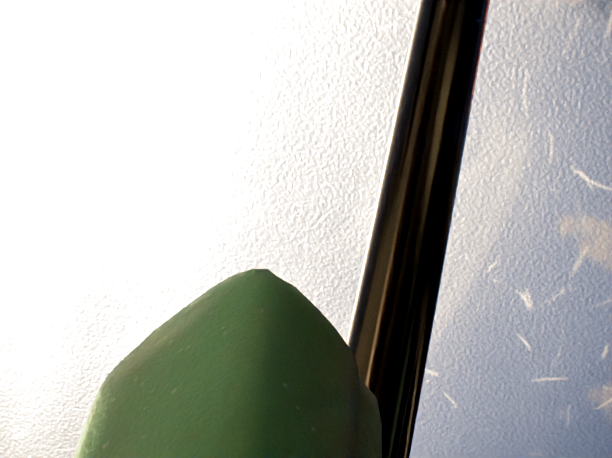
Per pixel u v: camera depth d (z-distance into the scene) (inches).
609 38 10.80
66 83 11.68
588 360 12.54
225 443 2.32
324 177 11.87
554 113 11.23
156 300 12.80
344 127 11.57
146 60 11.47
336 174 11.83
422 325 3.31
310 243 12.25
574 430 13.03
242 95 11.52
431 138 3.57
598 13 10.69
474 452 13.33
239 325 2.66
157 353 2.85
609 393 12.71
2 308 13.10
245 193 12.06
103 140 11.93
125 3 11.20
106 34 11.38
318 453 2.42
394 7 10.92
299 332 2.68
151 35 11.34
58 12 11.32
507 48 10.98
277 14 11.08
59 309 13.00
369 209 11.99
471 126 11.41
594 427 12.97
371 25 11.03
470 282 12.26
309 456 2.39
